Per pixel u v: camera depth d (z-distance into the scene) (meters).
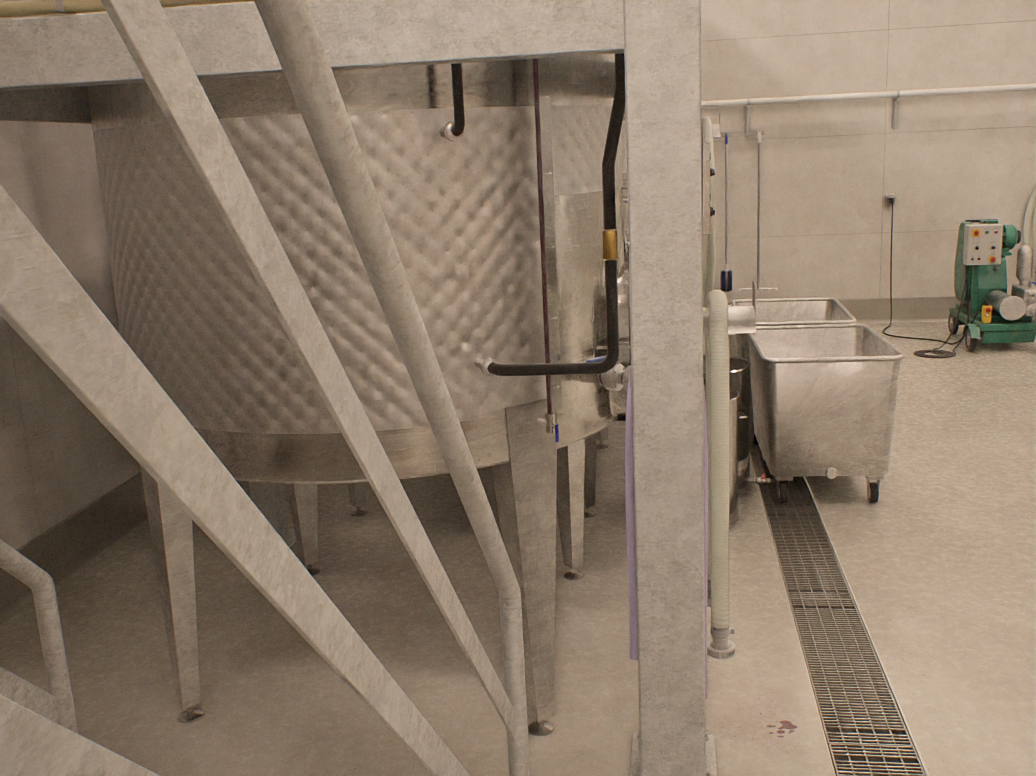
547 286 2.906
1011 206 9.602
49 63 1.895
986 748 3.048
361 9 1.793
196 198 2.766
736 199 9.938
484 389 2.903
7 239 0.389
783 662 3.605
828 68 9.547
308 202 2.692
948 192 9.651
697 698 1.972
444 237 2.768
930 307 9.909
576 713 3.343
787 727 3.205
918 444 6.040
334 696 3.521
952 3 9.274
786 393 4.967
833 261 9.945
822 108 9.636
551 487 3.092
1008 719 3.192
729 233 10.021
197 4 1.842
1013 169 9.525
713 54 9.660
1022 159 9.494
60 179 4.738
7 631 4.143
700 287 1.790
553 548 3.135
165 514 3.200
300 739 3.269
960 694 3.346
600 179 3.130
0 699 0.381
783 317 6.765
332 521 5.224
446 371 2.846
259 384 2.835
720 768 3.013
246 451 2.900
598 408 3.240
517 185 2.846
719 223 10.013
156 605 4.322
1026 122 9.417
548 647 3.186
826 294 10.026
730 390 4.949
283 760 3.159
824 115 9.648
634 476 1.888
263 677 3.674
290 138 2.657
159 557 3.294
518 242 2.878
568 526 4.318
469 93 2.721
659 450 1.868
